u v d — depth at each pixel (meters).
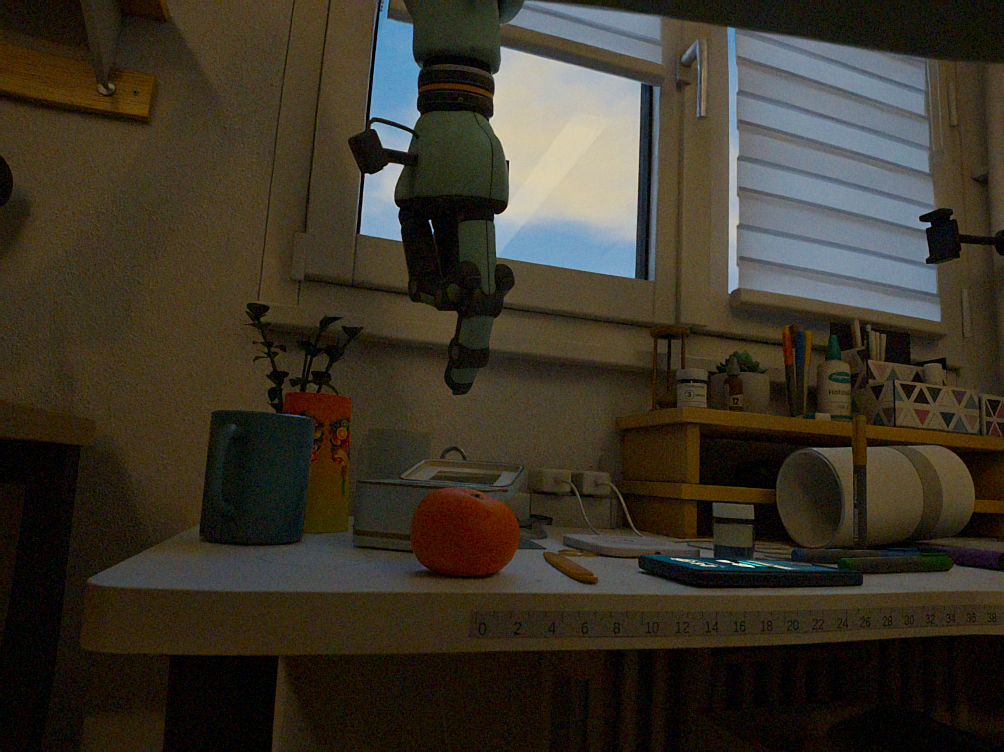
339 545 0.508
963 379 1.194
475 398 0.910
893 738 0.674
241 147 0.858
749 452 1.030
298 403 0.610
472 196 0.453
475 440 0.903
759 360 1.061
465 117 0.466
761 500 0.797
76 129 0.800
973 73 1.299
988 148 1.222
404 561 0.436
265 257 0.854
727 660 0.802
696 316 0.997
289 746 0.789
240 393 0.821
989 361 1.215
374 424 0.865
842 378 0.923
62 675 0.728
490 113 0.487
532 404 0.934
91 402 0.771
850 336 1.026
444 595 0.334
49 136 0.790
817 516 0.788
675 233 1.020
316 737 0.799
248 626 0.306
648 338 1.007
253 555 0.426
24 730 0.644
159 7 0.814
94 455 0.765
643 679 0.872
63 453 0.682
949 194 1.214
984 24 0.177
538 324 0.956
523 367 0.936
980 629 0.437
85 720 0.729
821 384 0.938
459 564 0.370
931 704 0.953
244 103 0.865
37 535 0.666
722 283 1.034
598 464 0.953
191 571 0.348
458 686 0.857
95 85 0.797
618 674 0.876
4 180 0.731
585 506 0.859
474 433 0.903
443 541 0.369
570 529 0.813
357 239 0.872
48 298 0.769
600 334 0.984
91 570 0.749
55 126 0.793
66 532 0.693
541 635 0.346
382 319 0.845
